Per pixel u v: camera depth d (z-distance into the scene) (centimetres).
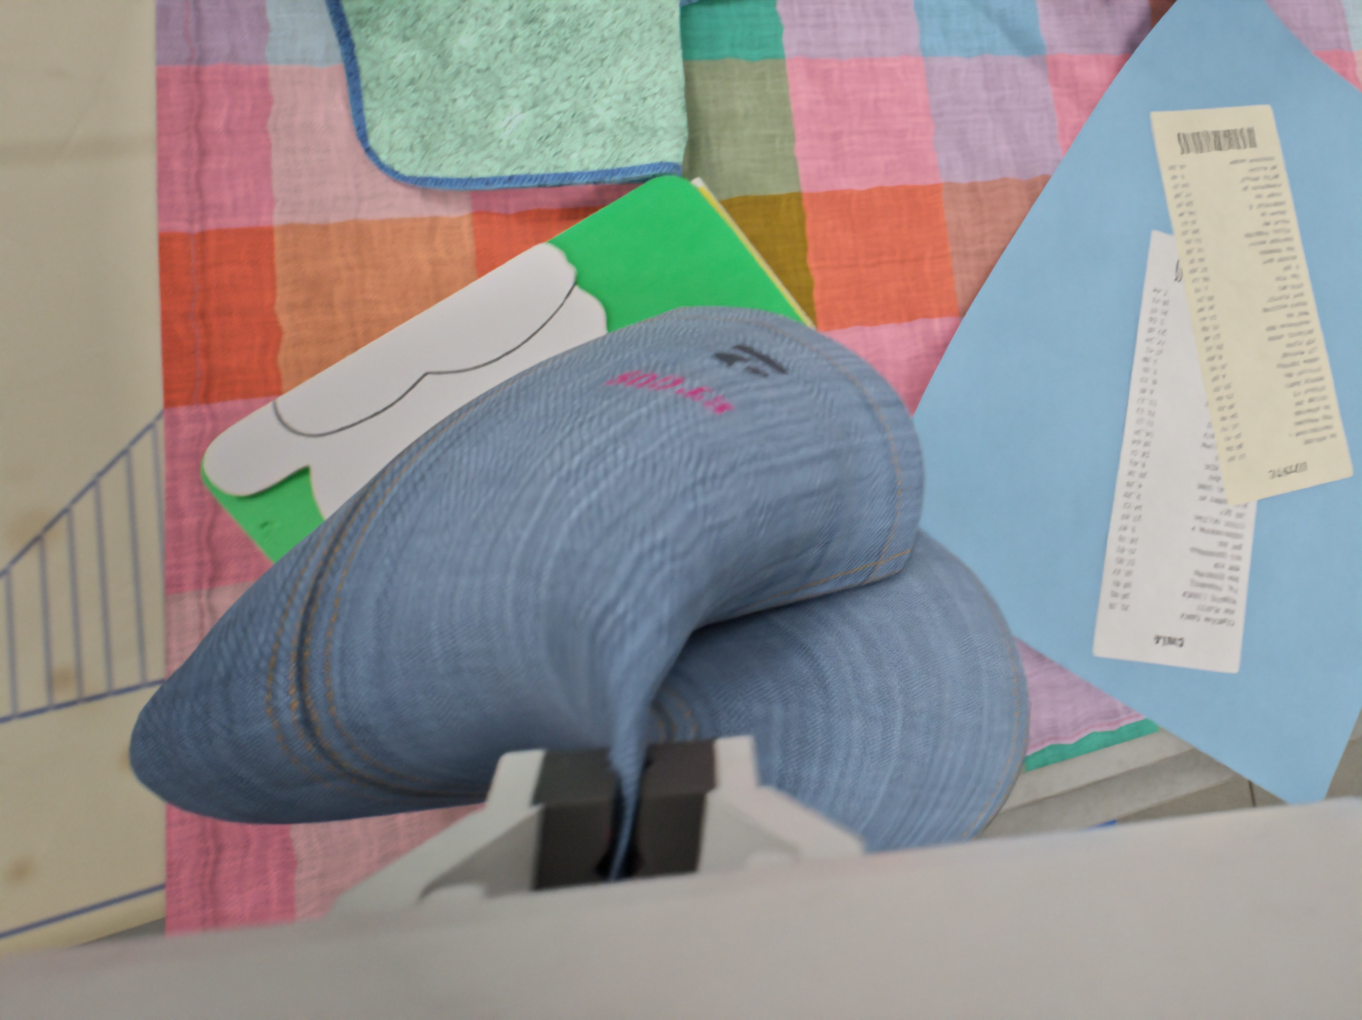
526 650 17.2
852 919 10.2
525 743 19.4
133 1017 8.1
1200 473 40.6
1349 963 10.5
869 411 26.5
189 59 31.5
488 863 12.1
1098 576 38.2
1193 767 40.6
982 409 37.5
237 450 28.0
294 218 31.6
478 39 32.0
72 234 29.6
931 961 9.8
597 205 34.8
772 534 20.6
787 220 37.0
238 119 31.6
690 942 9.7
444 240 32.9
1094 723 37.0
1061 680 37.0
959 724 26.0
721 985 9.2
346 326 31.4
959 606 28.9
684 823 13.7
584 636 15.8
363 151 32.6
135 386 29.3
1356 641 41.6
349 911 10.6
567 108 33.5
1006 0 42.3
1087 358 40.0
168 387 29.5
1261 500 41.4
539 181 32.8
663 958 9.4
